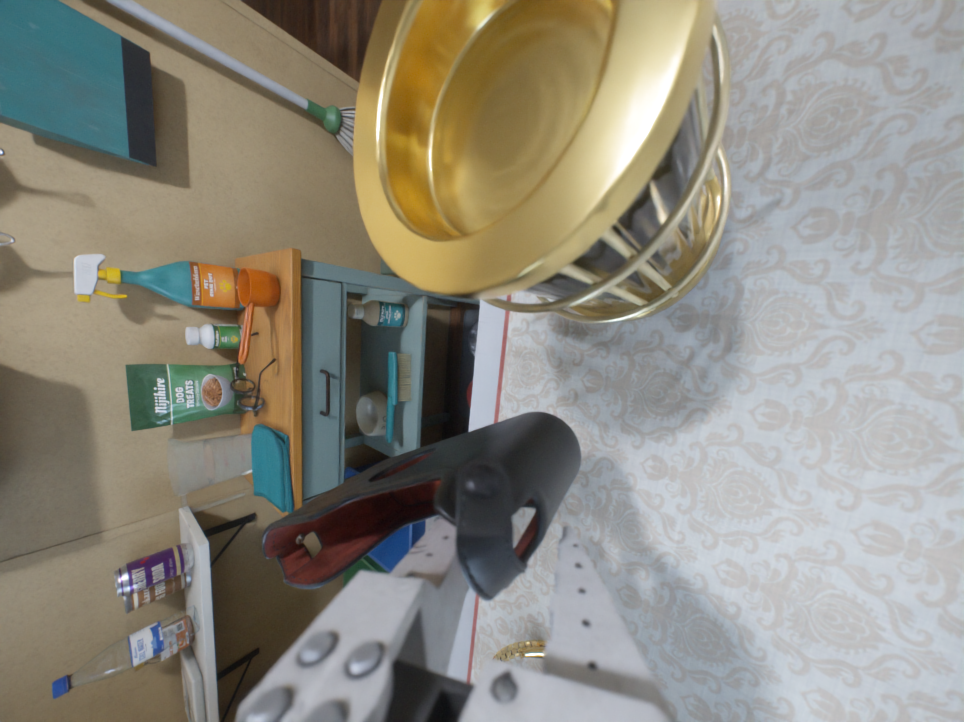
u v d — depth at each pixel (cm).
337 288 74.4
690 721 20.7
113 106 62.6
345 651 5.7
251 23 81.3
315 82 94.6
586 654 6.3
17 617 66.2
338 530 18.6
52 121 56.8
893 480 14.8
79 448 69.6
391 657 5.8
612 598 23.3
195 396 77.4
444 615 8.5
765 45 16.4
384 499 21.5
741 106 17.2
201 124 77.0
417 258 9.9
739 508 18.4
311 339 71.5
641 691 5.6
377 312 90.7
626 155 6.1
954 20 12.9
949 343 13.6
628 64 6.0
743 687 18.8
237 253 86.2
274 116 88.1
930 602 14.4
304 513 13.7
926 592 14.4
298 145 93.6
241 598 99.7
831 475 16.0
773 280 16.9
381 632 6.0
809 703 17.1
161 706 87.7
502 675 5.5
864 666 15.7
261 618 105.4
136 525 78.3
